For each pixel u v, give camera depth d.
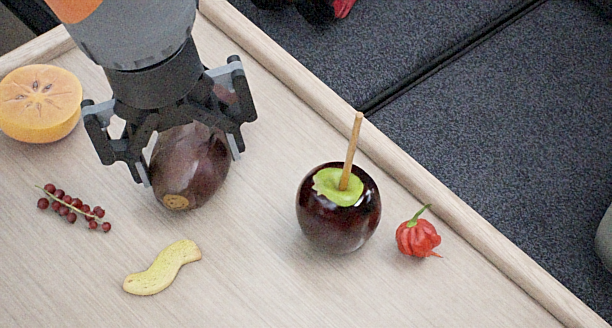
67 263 1.298
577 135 1.771
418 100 1.803
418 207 1.362
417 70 1.849
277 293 1.293
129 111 1.253
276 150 1.394
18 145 1.377
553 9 1.917
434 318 1.287
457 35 1.885
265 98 1.433
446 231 1.347
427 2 1.904
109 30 1.126
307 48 1.840
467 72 1.836
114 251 1.309
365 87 1.815
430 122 1.779
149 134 1.270
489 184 1.718
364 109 1.806
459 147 1.752
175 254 1.295
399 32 1.870
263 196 1.358
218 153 1.325
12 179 1.352
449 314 1.291
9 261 1.295
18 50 1.427
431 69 1.870
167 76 1.198
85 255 1.304
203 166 1.306
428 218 1.355
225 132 1.305
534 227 1.683
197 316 1.272
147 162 1.374
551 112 1.792
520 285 1.314
